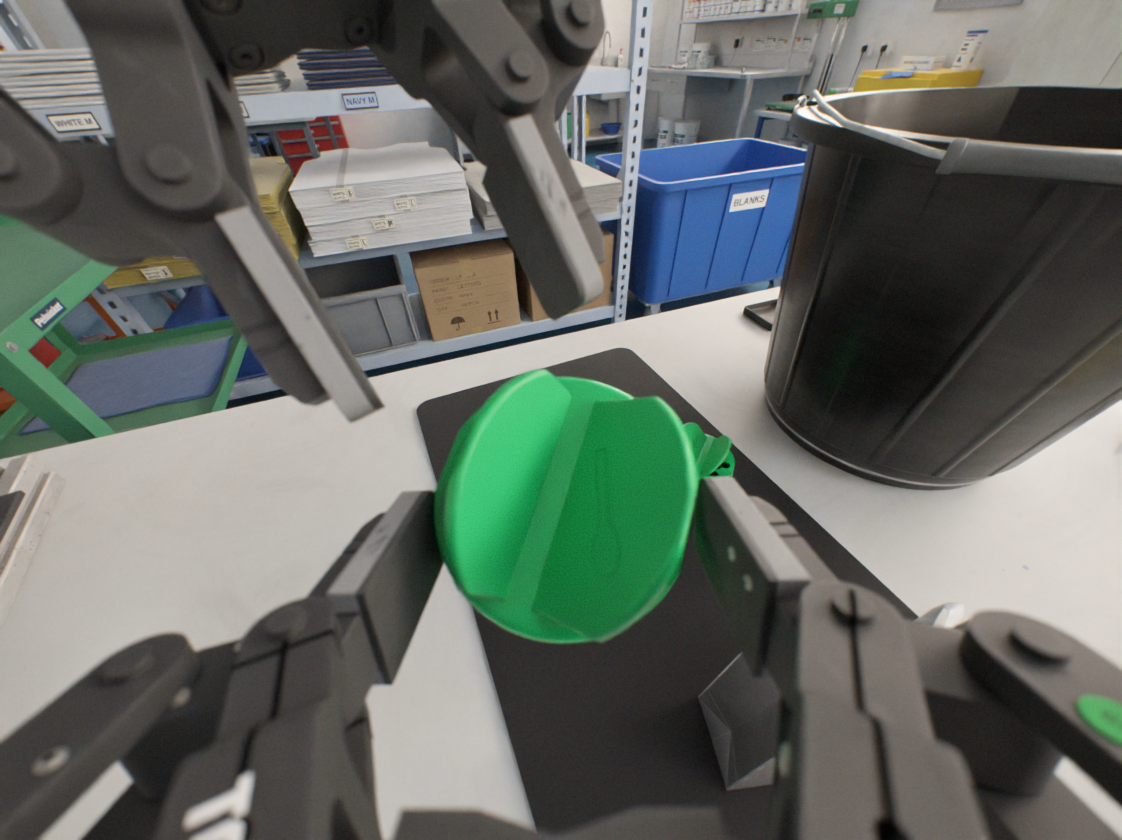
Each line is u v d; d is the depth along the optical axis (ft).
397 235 4.823
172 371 3.646
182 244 0.219
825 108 0.919
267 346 0.235
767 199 6.290
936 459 1.100
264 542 1.189
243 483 1.357
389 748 0.828
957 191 0.743
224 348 3.894
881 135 0.745
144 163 0.200
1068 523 1.141
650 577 0.247
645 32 4.614
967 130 1.284
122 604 1.068
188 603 1.064
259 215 0.219
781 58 13.426
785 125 13.735
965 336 0.863
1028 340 0.815
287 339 0.239
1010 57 8.840
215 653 0.208
